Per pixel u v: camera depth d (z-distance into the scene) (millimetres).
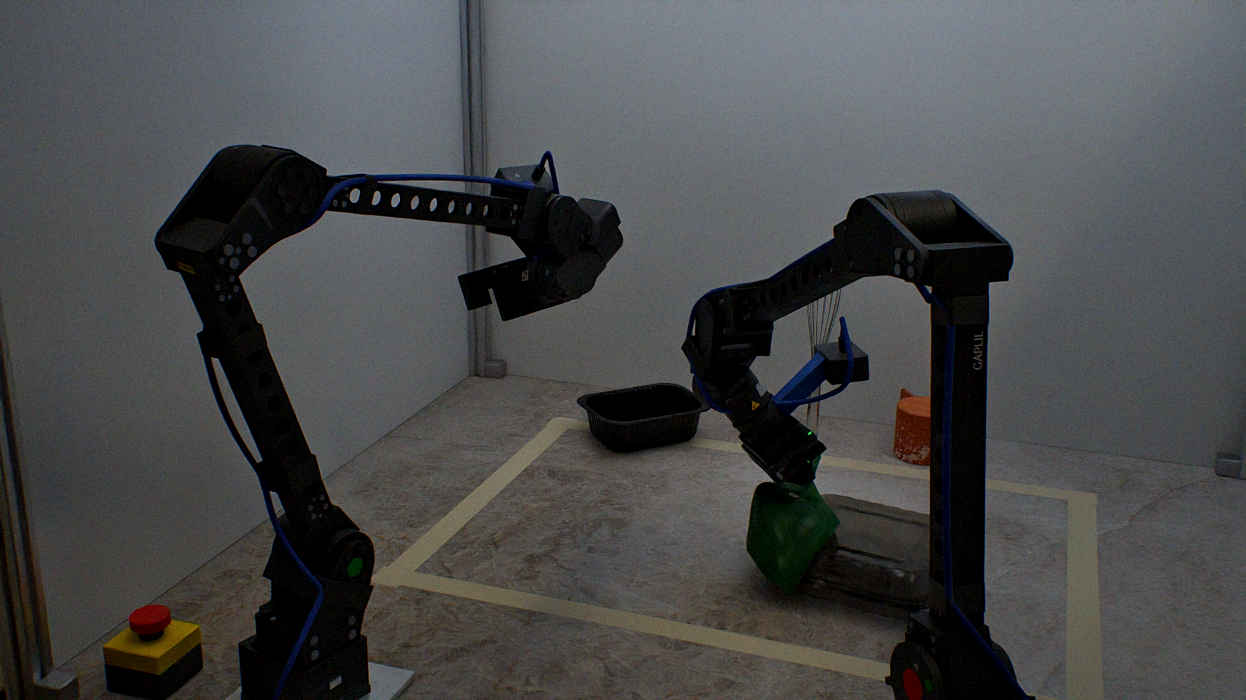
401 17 1927
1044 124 1890
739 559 1650
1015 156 1916
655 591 1568
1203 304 1894
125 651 1336
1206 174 1842
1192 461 1967
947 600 1072
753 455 1544
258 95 1611
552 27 2091
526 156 2175
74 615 1414
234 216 1092
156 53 1428
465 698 1349
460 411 2137
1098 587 1600
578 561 1639
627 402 2077
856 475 1909
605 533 1715
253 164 1118
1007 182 1931
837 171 2008
